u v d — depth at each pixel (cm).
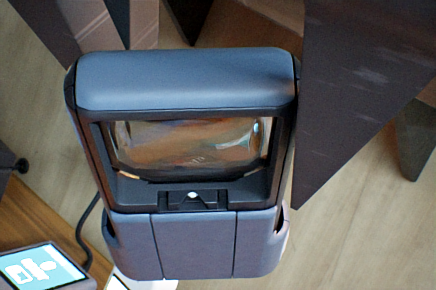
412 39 8.2
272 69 11.8
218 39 75.8
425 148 59.9
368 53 9.0
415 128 55.7
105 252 85.4
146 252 17.5
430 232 61.8
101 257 85.3
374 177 65.0
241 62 11.8
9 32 96.9
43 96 92.5
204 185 15.4
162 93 11.6
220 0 75.7
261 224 15.9
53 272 67.8
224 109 11.7
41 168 92.6
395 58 8.8
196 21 75.8
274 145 13.6
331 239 67.5
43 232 84.9
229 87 11.6
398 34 8.3
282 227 17.6
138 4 13.9
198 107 11.7
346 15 8.5
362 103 9.8
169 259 18.0
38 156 92.9
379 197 64.6
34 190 93.3
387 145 64.3
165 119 11.8
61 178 90.2
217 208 15.6
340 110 10.2
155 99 11.6
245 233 16.5
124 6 13.8
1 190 74.0
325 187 67.9
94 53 12.0
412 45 8.4
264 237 16.8
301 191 12.8
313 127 10.9
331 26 8.9
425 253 62.0
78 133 12.8
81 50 12.8
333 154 11.2
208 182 15.4
